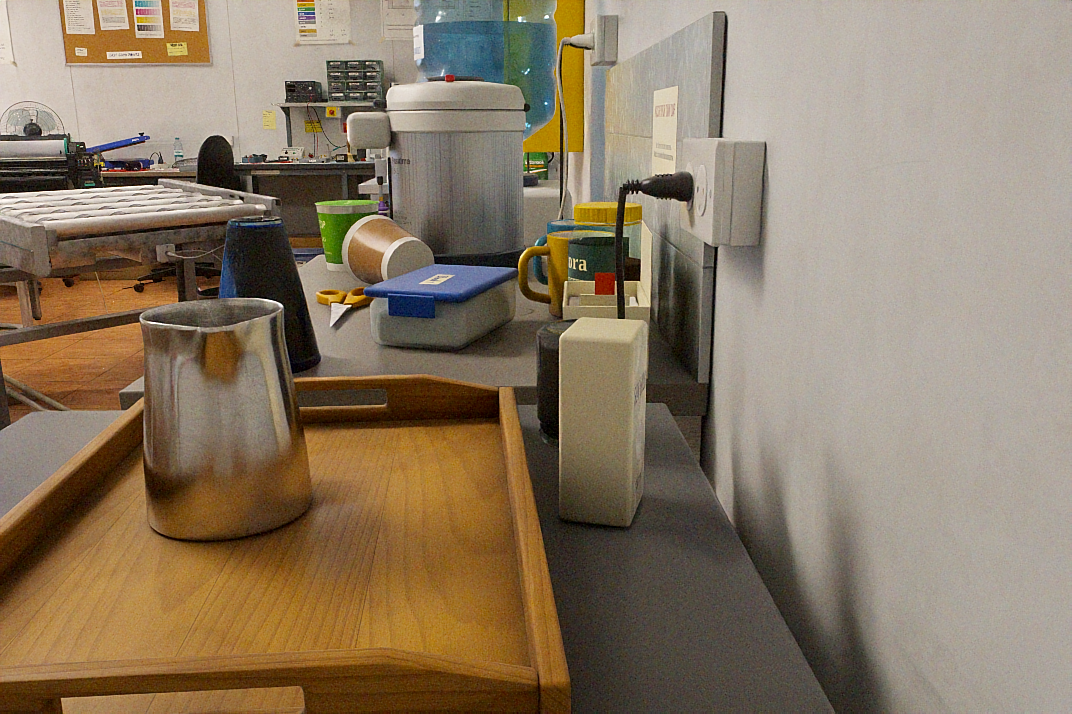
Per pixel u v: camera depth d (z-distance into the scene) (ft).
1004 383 1.031
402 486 1.727
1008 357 1.022
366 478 1.768
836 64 1.550
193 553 1.463
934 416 1.204
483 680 1.001
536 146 6.980
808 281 1.712
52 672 0.972
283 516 1.552
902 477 1.306
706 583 1.417
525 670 1.028
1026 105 0.980
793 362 1.810
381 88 22.151
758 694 1.142
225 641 1.214
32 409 11.651
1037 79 0.959
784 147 1.851
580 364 1.550
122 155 23.205
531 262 4.810
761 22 2.009
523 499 1.501
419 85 4.081
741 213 2.021
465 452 1.903
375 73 22.032
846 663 1.539
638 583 1.419
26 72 22.644
